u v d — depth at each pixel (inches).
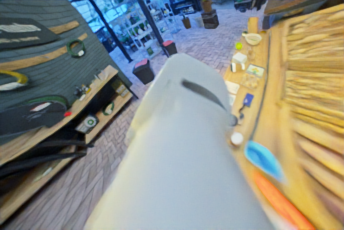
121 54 209.48
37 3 50.50
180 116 2.21
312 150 11.69
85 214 41.34
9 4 47.88
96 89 61.94
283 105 15.52
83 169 54.50
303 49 21.43
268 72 22.37
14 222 54.34
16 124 45.00
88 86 65.11
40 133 49.67
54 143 49.45
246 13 136.78
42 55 52.80
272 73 21.59
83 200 44.67
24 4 49.15
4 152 48.79
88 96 60.25
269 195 10.76
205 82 4.17
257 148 12.43
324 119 12.76
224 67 75.54
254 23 32.70
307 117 13.66
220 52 90.18
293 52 22.08
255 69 24.91
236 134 13.68
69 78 63.53
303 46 21.96
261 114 16.76
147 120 2.97
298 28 27.65
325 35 20.81
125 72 136.26
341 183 10.60
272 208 11.11
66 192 50.68
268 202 11.26
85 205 43.10
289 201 11.17
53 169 55.72
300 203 10.03
